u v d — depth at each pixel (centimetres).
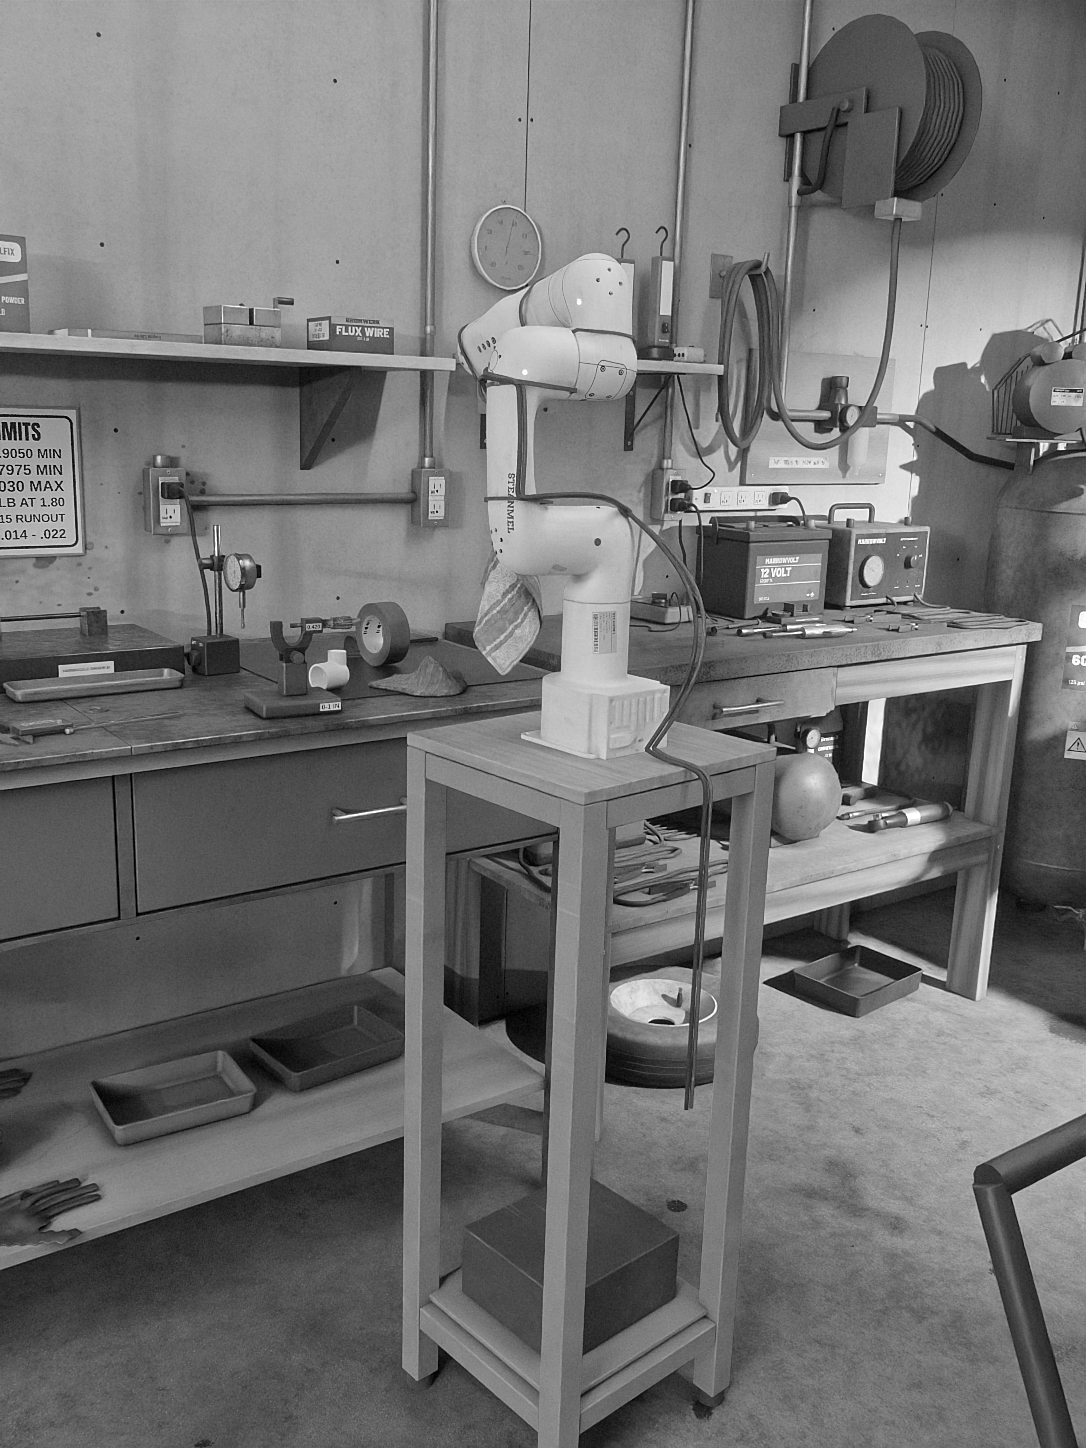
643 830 287.9
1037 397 306.6
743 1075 168.4
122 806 166.5
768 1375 185.7
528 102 249.5
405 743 189.4
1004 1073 274.7
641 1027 265.5
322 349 221.3
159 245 215.2
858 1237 217.8
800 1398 181.5
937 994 311.7
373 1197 224.4
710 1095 261.8
